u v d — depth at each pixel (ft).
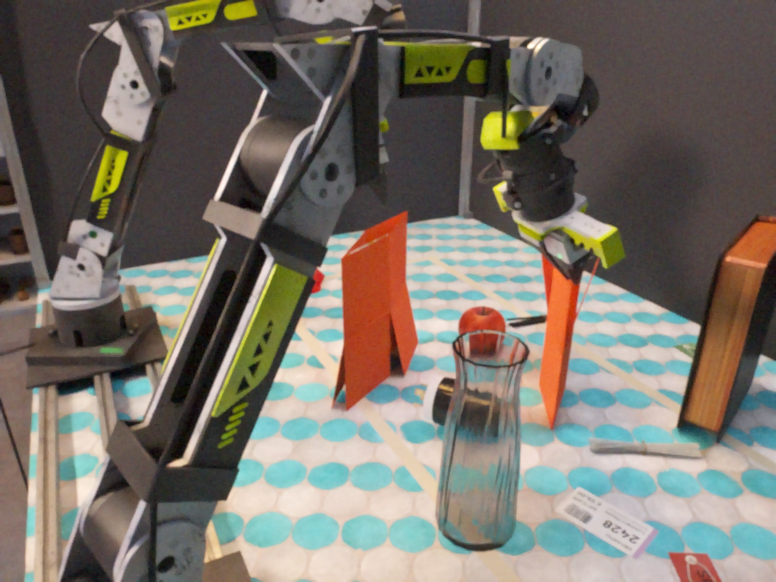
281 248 1.176
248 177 1.270
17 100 3.423
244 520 2.006
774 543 1.903
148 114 2.420
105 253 2.666
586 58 3.653
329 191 1.224
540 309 3.482
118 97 2.392
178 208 4.069
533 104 1.684
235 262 1.340
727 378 2.248
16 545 4.769
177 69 3.748
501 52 1.461
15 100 3.419
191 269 4.048
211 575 1.700
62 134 3.592
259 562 1.848
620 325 3.297
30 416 6.359
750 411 2.561
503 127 1.663
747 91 2.813
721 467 2.237
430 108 4.655
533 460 2.282
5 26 3.269
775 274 2.249
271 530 1.967
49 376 2.660
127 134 2.452
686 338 3.159
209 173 4.076
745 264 2.093
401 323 2.841
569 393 2.694
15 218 9.048
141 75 2.334
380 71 1.227
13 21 3.278
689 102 3.095
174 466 1.151
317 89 1.147
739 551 1.876
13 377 7.062
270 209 1.097
